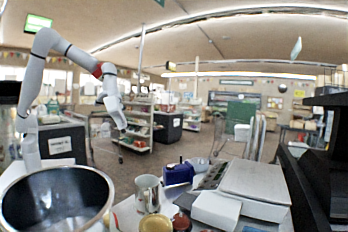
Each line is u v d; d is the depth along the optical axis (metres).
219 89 9.976
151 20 3.108
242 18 2.618
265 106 8.799
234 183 0.476
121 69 8.649
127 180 1.985
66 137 1.604
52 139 1.442
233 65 6.761
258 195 0.391
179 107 5.864
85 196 0.277
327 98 0.435
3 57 3.212
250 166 0.613
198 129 5.567
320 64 3.856
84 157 1.844
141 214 0.416
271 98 8.531
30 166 0.490
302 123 2.370
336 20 1.500
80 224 0.270
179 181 0.615
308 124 2.297
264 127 1.565
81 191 0.276
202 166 0.763
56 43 0.467
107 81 0.564
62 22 2.735
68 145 1.631
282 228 0.323
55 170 0.249
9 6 1.419
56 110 2.025
